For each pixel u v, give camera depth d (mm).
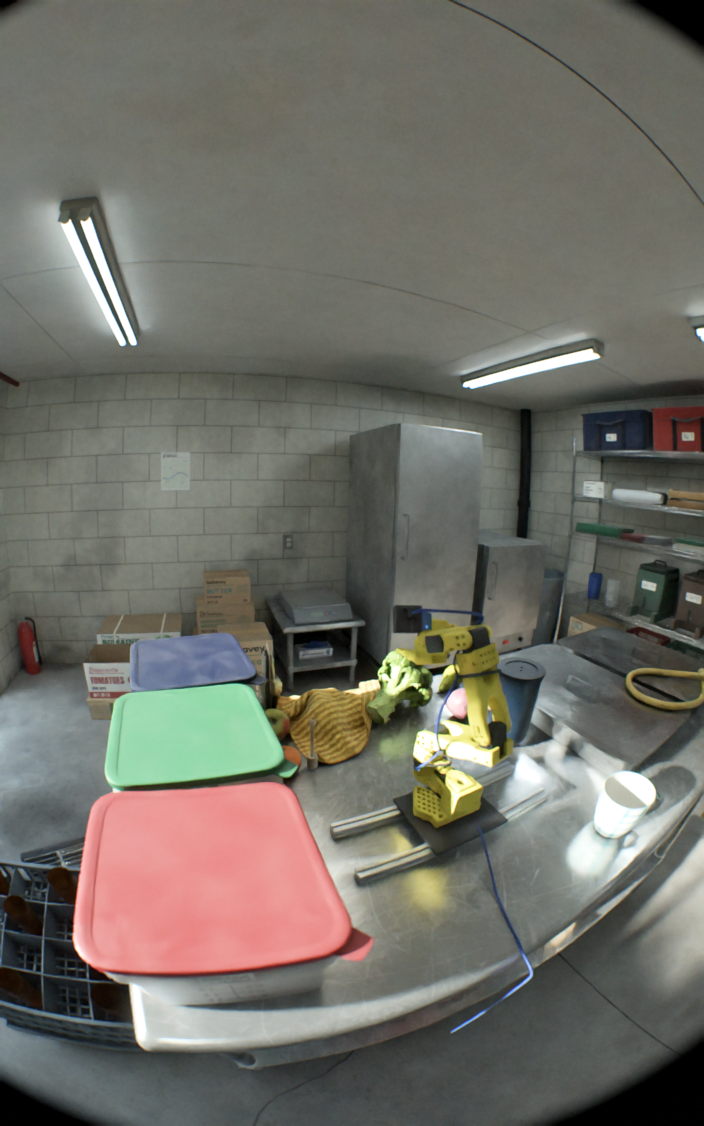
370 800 570
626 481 2579
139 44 192
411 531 2350
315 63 325
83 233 786
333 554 3204
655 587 2039
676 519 2140
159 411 2618
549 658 950
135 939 165
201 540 2864
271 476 2953
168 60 261
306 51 289
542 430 3453
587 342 1565
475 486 2453
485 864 405
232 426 2803
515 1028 346
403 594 2400
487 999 498
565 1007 356
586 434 2504
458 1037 372
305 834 310
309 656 2681
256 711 536
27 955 345
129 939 163
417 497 2328
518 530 3680
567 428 3143
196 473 2777
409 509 2323
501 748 441
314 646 2749
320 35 244
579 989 406
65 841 963
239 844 293
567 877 340
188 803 341
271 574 3070
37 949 381
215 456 2801
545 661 934
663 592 1985
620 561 2675
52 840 1037
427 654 514
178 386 2630
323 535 3153
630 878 652
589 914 585
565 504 3255
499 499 3662
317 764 669
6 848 888
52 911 507
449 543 2451
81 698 2199
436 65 299
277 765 420
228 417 2783
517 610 2754
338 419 3043
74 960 398
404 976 240
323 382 2958
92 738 1812
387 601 2461
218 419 2763
